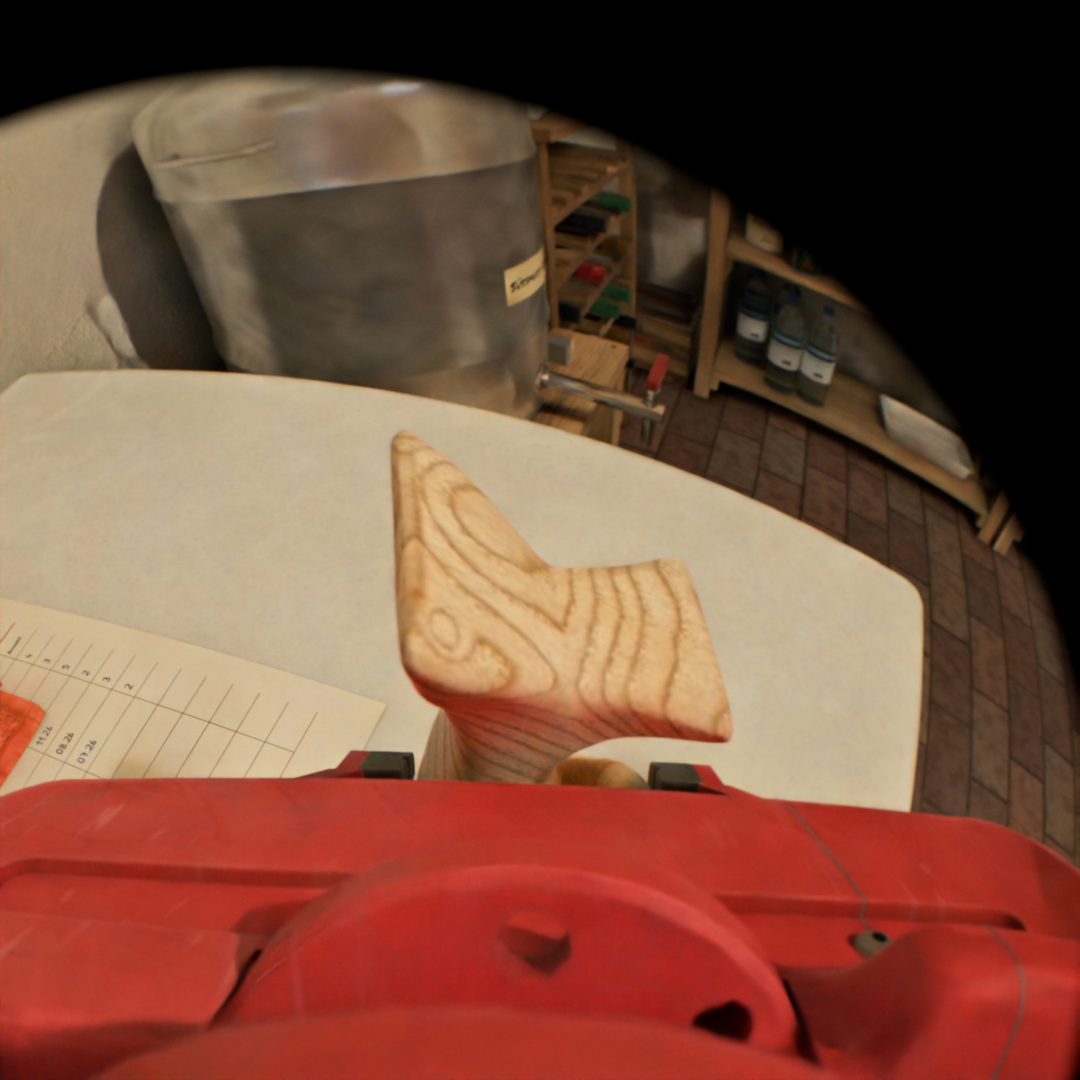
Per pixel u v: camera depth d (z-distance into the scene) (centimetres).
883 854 7.6
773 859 7.9
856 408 115.0
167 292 58.6
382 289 42.9
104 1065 6.5
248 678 27.0
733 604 23.5
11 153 33.8
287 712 26.0
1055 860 6.0
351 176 32.5
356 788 11.4
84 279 50.3
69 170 39.0
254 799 11.4
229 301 48.6
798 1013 5.6
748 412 132.6
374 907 5.8
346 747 25.0
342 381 52.7
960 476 100.2
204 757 26.2
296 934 6.3
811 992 5.3
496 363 51.3
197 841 10.1
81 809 11.9
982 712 94.3
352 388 32.8
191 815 11.1
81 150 38.0
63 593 31.4
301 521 29.5
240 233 39.7
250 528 30.0
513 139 30.6
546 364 55.5
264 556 29.2
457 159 31.1
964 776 92.4
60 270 47.5
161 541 31.0
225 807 11.2
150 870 9.7
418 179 32.5
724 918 5.2
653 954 5.2
